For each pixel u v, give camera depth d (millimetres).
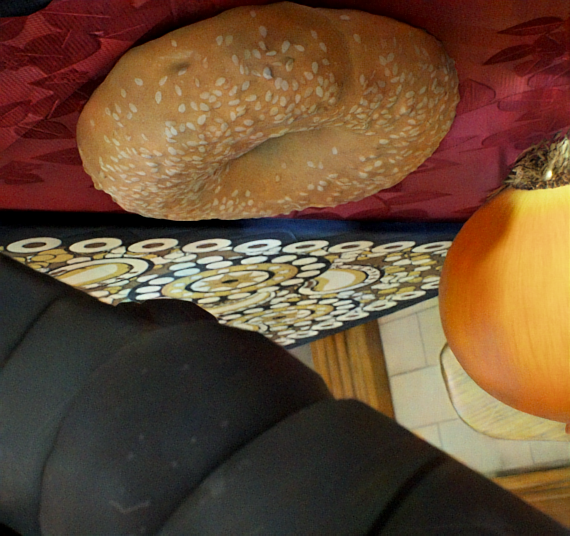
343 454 72
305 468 71
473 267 356
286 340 688
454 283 363
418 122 263
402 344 1650
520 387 354
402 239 465
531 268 343
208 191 284
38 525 81
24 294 85
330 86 241
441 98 264
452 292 363
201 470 73
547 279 340
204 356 78
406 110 258
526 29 281
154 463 74
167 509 73
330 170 284
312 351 1762
